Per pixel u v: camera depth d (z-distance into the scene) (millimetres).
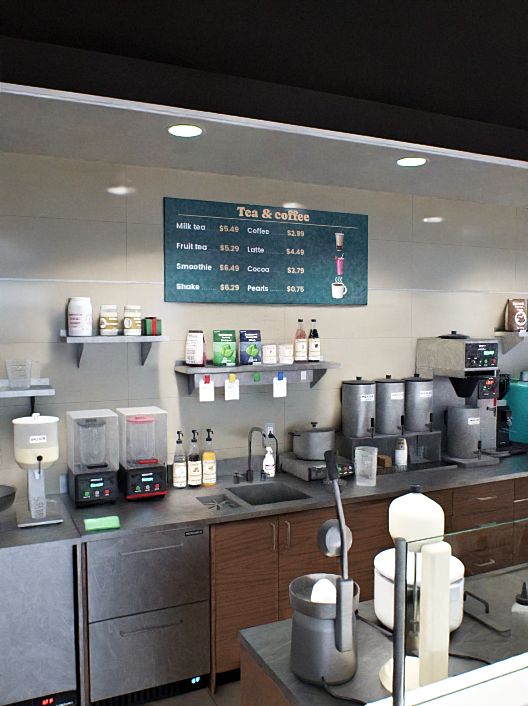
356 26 2246
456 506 3634
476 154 3297
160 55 2494
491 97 2957
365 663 1684
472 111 3159
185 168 3554
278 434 3936
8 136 2916
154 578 2872
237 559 3044
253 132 2876
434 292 4417
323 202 3996
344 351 4117
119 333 3466
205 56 2506
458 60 2537
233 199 3731
